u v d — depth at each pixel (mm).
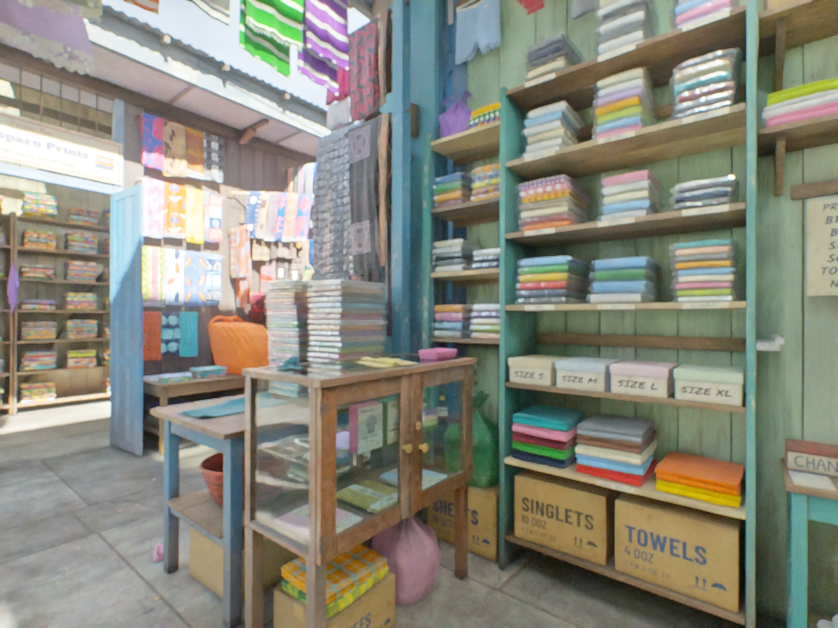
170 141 4023
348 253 2583
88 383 5646
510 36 2280
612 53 1623
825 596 1512
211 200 4324
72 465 3225
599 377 1664
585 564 1679
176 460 1888
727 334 1690
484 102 2377
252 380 1440
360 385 1325
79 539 2157
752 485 1356
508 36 2287
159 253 3947
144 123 3851
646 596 1728
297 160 5241
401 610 1641
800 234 1557
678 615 1618
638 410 1888
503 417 1902
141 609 1643
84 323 5342
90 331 5409
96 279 5713
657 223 1597
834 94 1330
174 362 4143
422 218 2434
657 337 1820
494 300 2334
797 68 1564
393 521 1447
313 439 1221
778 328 1594
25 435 4033
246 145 4723
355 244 2409
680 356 1789
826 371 1512
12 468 3161
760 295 1627
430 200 2261
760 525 1625
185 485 2852
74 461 3314
